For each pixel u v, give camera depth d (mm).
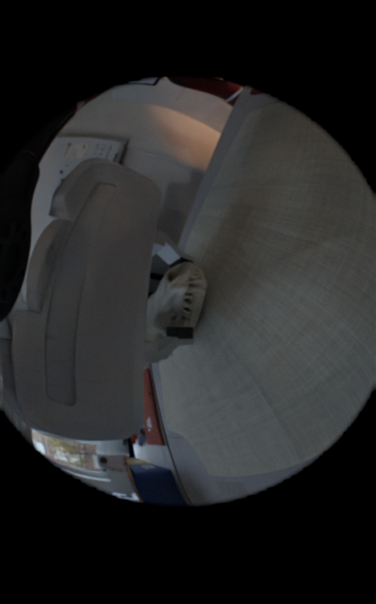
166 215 1186
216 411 90
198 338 135
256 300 82
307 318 52
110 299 70
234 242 108
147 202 98
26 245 61
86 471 537
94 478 461
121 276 76
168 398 176
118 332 69
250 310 85
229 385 87
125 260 80
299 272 58
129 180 90
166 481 99
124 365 67
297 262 59
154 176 969
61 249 58
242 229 100
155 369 251
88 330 60
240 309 93
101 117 502
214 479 59
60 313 55
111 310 70
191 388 129
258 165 83
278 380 57
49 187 692
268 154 72
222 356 101
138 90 324
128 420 59
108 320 68
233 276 105
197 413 111
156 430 192
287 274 65
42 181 632
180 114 657
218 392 95
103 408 54
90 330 61
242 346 86
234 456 58
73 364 53
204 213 161
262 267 81
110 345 65
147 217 95
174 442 137
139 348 75
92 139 606
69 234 61
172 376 175
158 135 754
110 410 55
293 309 59
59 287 57
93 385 55
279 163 64
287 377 53
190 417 119
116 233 79
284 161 60
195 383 125
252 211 91
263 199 81
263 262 80
